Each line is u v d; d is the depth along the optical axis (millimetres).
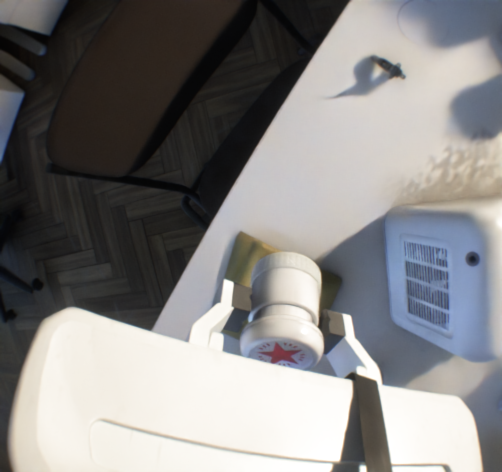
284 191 482
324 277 480
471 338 326
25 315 1706
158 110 595
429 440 137
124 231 1419
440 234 348
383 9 399
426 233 370
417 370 477
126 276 1459
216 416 116
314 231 481
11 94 1340
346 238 471
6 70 1467
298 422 125
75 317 121
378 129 434
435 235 356
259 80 1170
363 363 168
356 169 452
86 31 1306
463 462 133
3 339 1823
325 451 120
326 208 471
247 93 1189
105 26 415
